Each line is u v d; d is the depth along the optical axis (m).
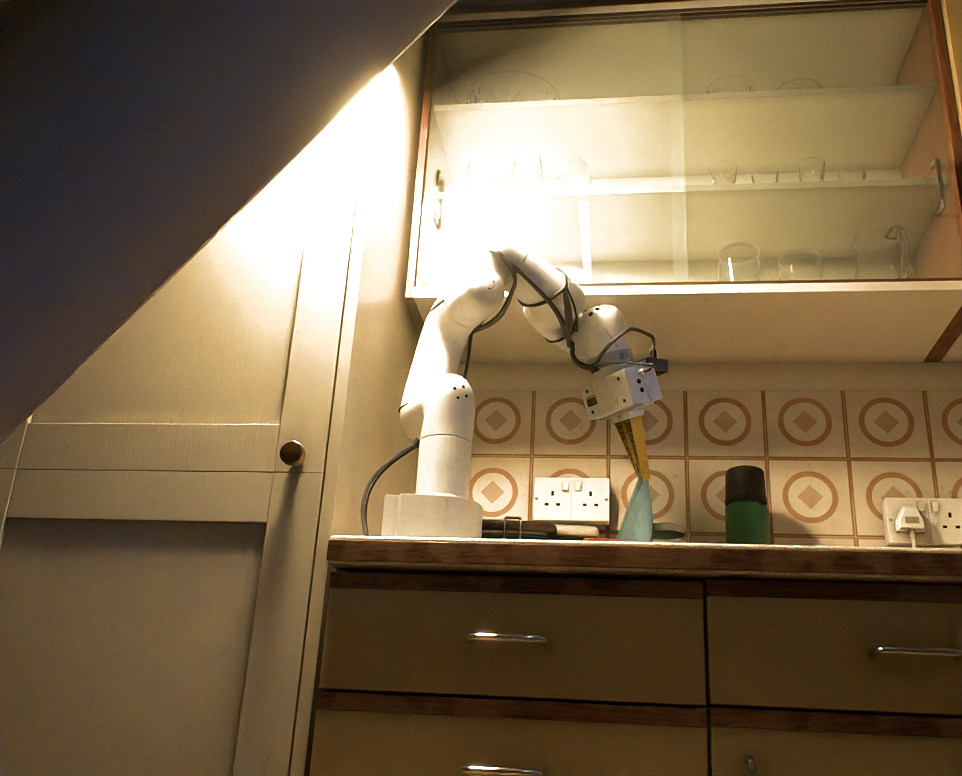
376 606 1.319
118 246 0.099
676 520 1.887
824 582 1.251
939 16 1.885
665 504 1.901
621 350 1.671
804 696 1.206
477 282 1.572
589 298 1.775
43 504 1.465
